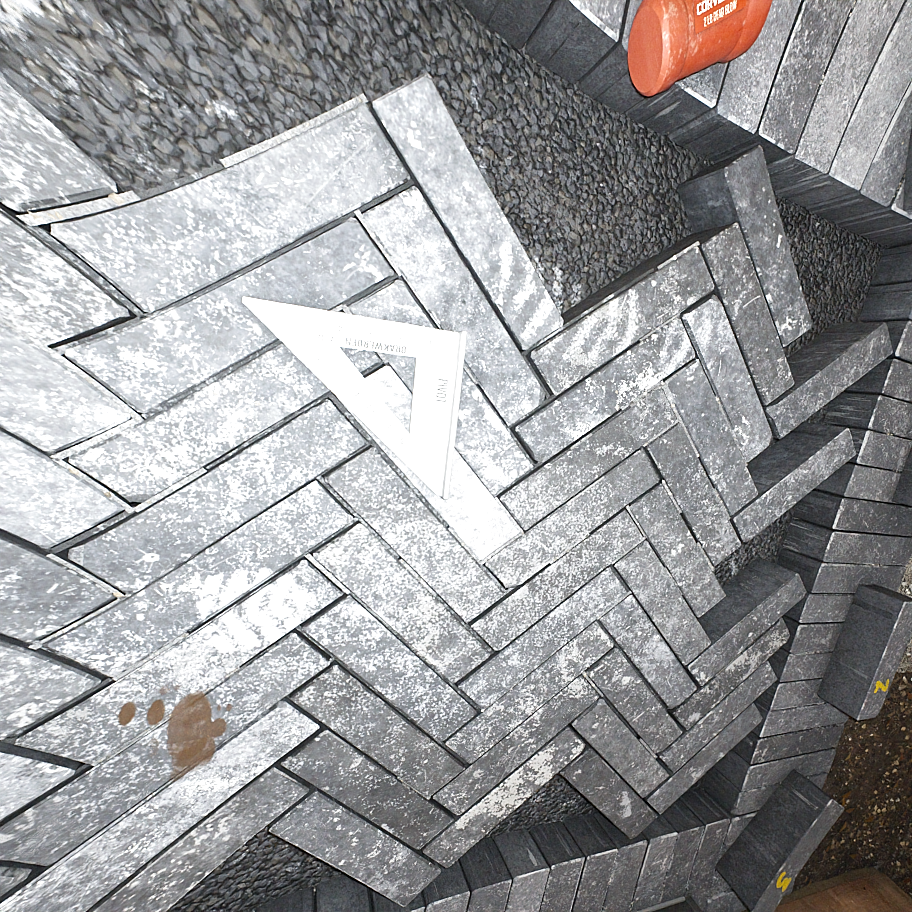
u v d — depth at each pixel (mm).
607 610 733
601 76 573
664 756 868
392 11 519
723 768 1035
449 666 645
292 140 441
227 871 685
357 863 668
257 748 571
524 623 675
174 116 475
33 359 417
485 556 624
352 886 746
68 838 525
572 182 624
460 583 619
